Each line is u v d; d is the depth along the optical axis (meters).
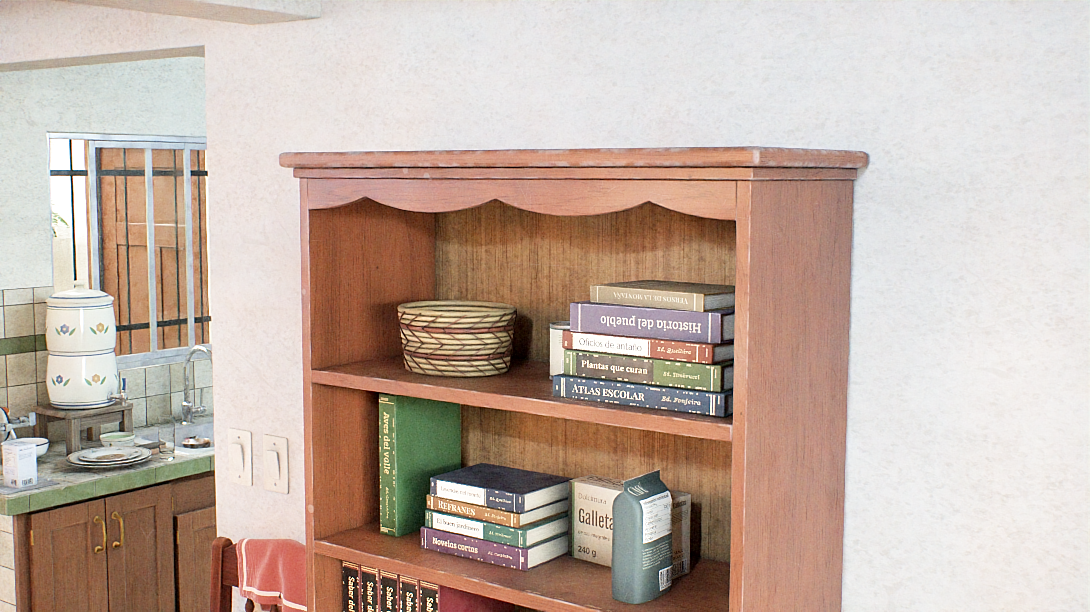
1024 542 1.708
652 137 2.003
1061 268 1.651
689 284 1.812
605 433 2.078
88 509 3.944
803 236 1.678
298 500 2.568
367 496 2.170
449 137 2.252
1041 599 1.700
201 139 4.929
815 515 1.765
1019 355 1.692
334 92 2.414
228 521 2.706
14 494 3.748
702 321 1.672
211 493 4.349
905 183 1.765
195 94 4.863
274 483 2.597
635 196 1.652
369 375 1.983
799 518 1.724
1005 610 1.731
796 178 1.637
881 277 1.797
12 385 4.328
